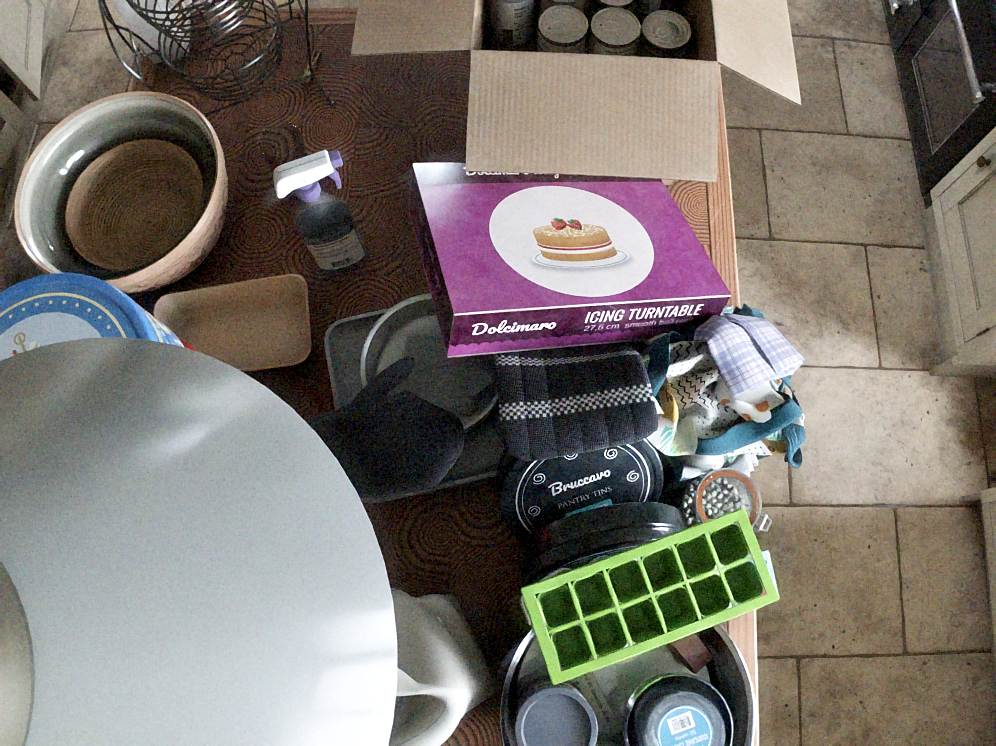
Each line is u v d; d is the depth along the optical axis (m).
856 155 2.245
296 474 0.299
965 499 1.925
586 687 0.834
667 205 1.053
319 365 1.104
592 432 0.839
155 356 0.320
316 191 0.936
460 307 0.845
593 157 0.893
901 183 2.219
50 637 0.201
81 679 0.204
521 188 1.013
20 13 2.106
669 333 0.944
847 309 2.098
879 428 1.998
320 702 0.265
